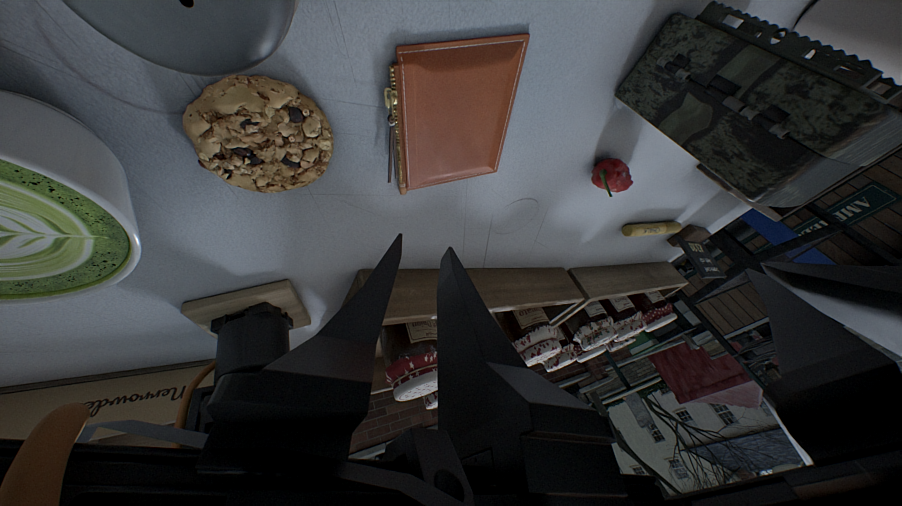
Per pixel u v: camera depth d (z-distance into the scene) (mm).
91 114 149
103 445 62
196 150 168
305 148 183
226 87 150
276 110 162
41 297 148
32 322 234
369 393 62
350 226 269
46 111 127
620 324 602
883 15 218
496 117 222
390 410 2963
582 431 75
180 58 59
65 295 151
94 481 58
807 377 87
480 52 185
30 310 225
